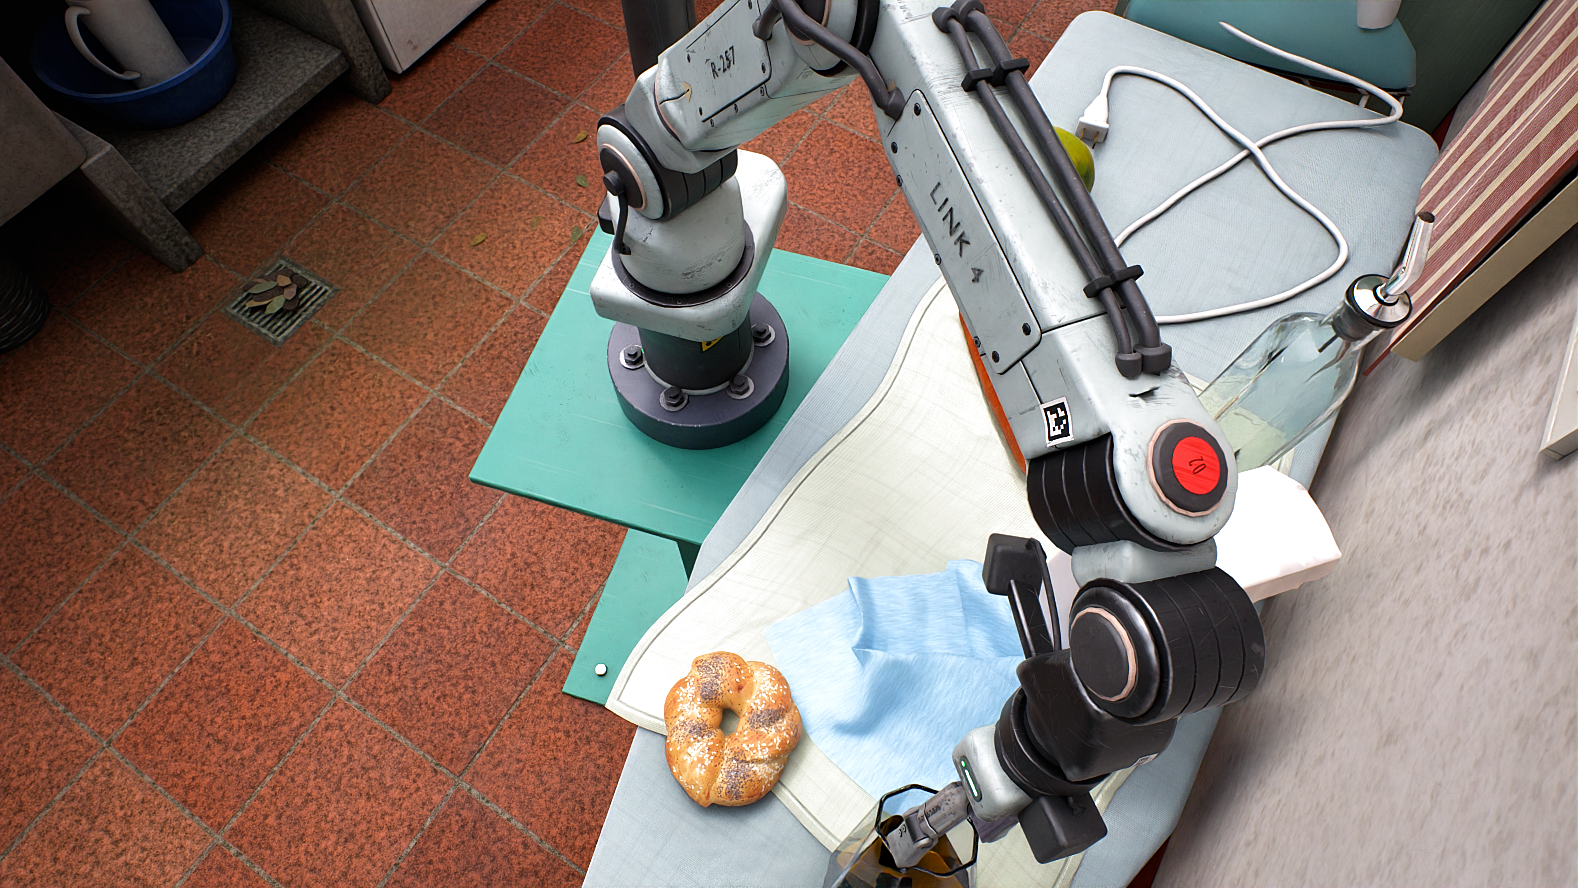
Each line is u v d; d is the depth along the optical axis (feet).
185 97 5.918
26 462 5.474
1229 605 0.938
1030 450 1.039
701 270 2.200
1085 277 0.989
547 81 6.966
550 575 5.120
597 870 1.800
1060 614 1.827
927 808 1.360
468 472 5.423
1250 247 2.517
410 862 4.444
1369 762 1.413
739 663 1.902
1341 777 1.471
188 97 5.934
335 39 6.379
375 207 6.384
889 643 1.995
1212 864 1.769
